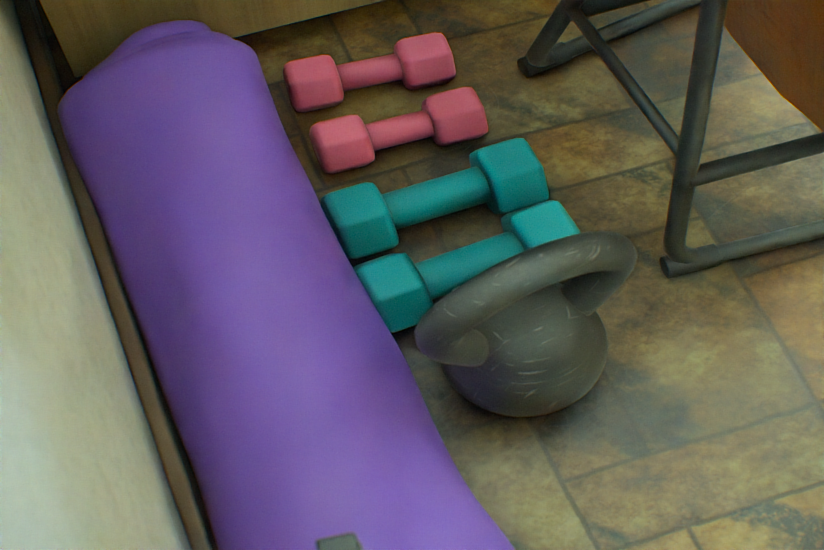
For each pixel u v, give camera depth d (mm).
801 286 1114
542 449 1043
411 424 984
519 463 1038
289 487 904
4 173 745
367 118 1222
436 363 1087
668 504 1016
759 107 1215
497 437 1050
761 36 1058
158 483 915
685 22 1272
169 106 1056
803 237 1121
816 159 1183
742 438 1043
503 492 1025
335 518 887
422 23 1281
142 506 781
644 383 1071
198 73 1067
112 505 666
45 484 515
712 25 912
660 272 1126
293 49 1268
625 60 1249
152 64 1073
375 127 1168
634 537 1002
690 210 1063
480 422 1058
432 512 928
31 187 848
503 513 1016
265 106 1086
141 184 1054
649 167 1183
